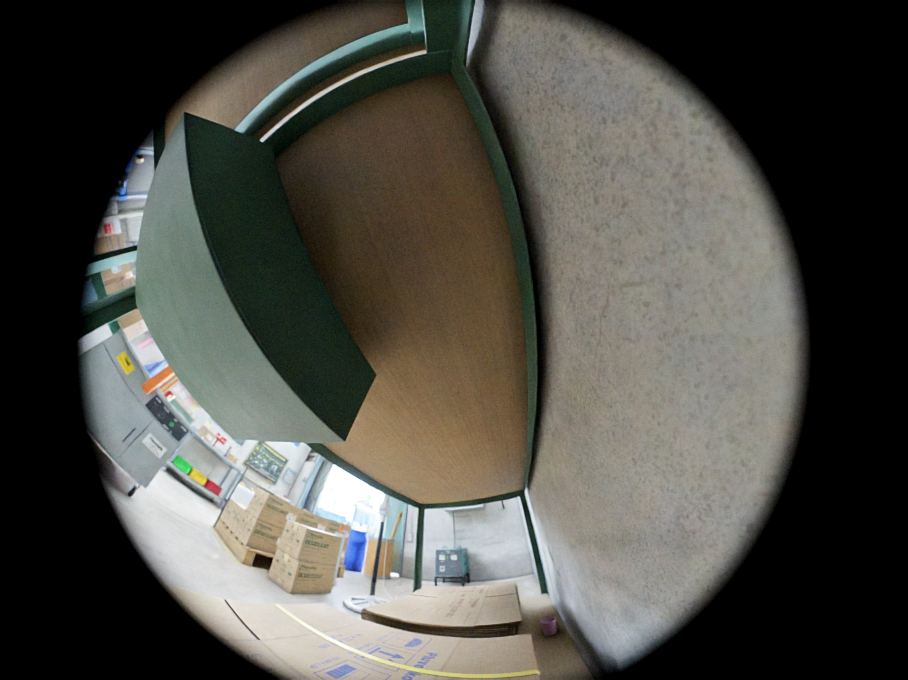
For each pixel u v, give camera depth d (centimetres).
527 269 19.7
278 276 12.5
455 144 14.1
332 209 17.6
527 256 18.6
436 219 19.5
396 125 12.1
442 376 33.0
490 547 141.0
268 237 11.1
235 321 8.5
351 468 57.5
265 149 7.5
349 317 26.2
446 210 18.9
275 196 11.1
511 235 20.2
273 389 12.3
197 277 6.0
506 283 24.1
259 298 10.4
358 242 20.4
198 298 6.9
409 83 8.1
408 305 25.7
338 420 16.6
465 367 32.0
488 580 104.4
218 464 137.2
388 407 37.7
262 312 10.6
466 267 23.0
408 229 20.1
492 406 38.2
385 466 56.7
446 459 52.6
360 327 27.3
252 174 7.3
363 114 10.4
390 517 498.5
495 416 40.3
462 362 31.4
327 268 21.9
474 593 31.8
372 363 31.1
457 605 23.1
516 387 35.3
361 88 7.0
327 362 17.6
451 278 23.7
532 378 30.7
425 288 24.4
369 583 82.9
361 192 16.9
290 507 88.7
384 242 20.8
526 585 70.9
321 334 17.7
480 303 25.7
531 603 25.9
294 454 317.9
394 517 208.5
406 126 12.3
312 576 44.2
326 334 18.5
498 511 180.3
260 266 10.4
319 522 105.2
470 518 182.4
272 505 75.2
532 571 99.4
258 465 217.1
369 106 9.8
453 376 33.1
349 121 10.7
